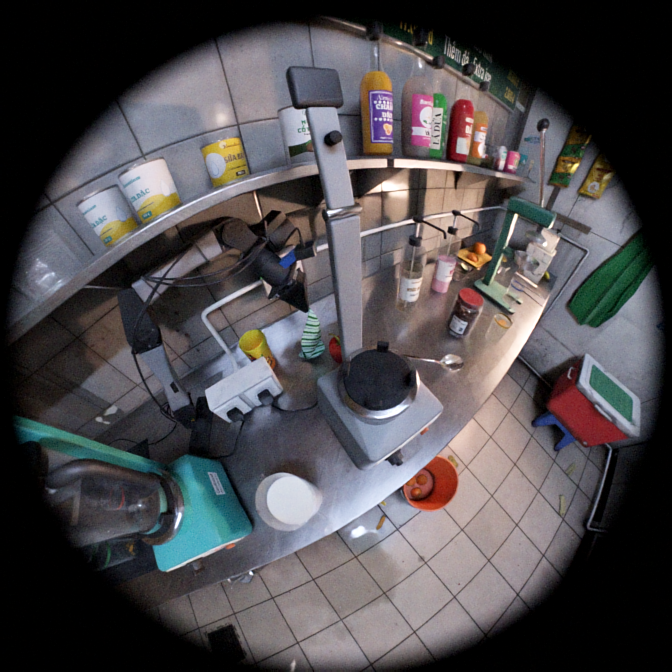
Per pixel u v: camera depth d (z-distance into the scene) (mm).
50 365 252
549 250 650
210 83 166
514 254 581
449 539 780
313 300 719
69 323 254
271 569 760
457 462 1077
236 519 327
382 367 391
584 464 777
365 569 747
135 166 130
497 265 687
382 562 763
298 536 346
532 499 778
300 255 386
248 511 384
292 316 694
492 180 770
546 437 997
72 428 359
